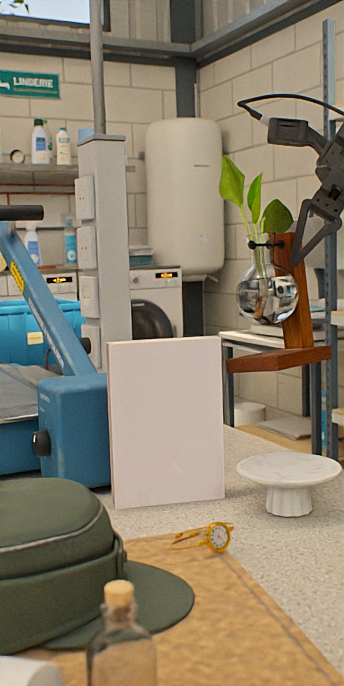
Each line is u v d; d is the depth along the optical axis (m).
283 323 0.934
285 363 0.849
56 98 4.682
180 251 4.643
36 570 0.541
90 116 4.795
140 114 4.944
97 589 0.574
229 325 5.004
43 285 1.168
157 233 4.704
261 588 0.638
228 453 1.078
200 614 0.596
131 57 4.877
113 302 1.528
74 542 0.560
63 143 4.501
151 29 4.979
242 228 4.766
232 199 0.877
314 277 4.140
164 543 0.743
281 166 4.337
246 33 4.535
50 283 4.066
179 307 4.429
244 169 4.691
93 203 1.500
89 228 1.507
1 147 4.563
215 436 0.874
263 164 4.500
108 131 4.856
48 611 0.543
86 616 0.565
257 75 4.484
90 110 4.792
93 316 1.526
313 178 4.081
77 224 4.769
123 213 1.522
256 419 4.373
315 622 0.585
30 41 4.564
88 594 0.566
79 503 0.597
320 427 3.303
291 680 0.501
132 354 0.843
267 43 4.368
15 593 0.530
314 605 0.613
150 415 0.855
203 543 0.703
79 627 0.562
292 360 0.859
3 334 2.658
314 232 3.695
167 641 0.556
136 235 5.004
